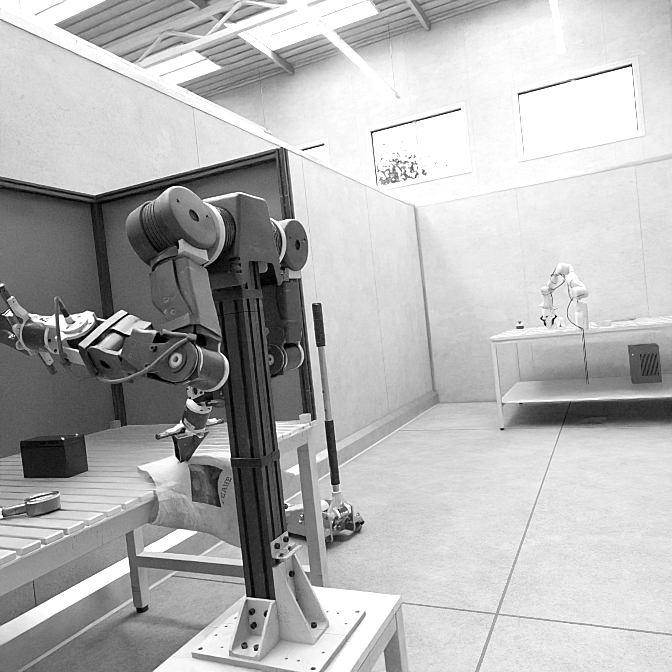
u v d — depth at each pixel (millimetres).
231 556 2633
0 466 1639
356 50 11287
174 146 2837
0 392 1790
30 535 976
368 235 5092
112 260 2185
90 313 874
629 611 1827
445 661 1668
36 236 1953
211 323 792
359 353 4685
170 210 799
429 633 1823
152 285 810
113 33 9924
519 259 5988
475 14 10293
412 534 2665
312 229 4115
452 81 10542
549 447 3988
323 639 963
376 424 4820
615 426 4410
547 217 5846
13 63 2078
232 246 923
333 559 2477
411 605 2012
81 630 2071
